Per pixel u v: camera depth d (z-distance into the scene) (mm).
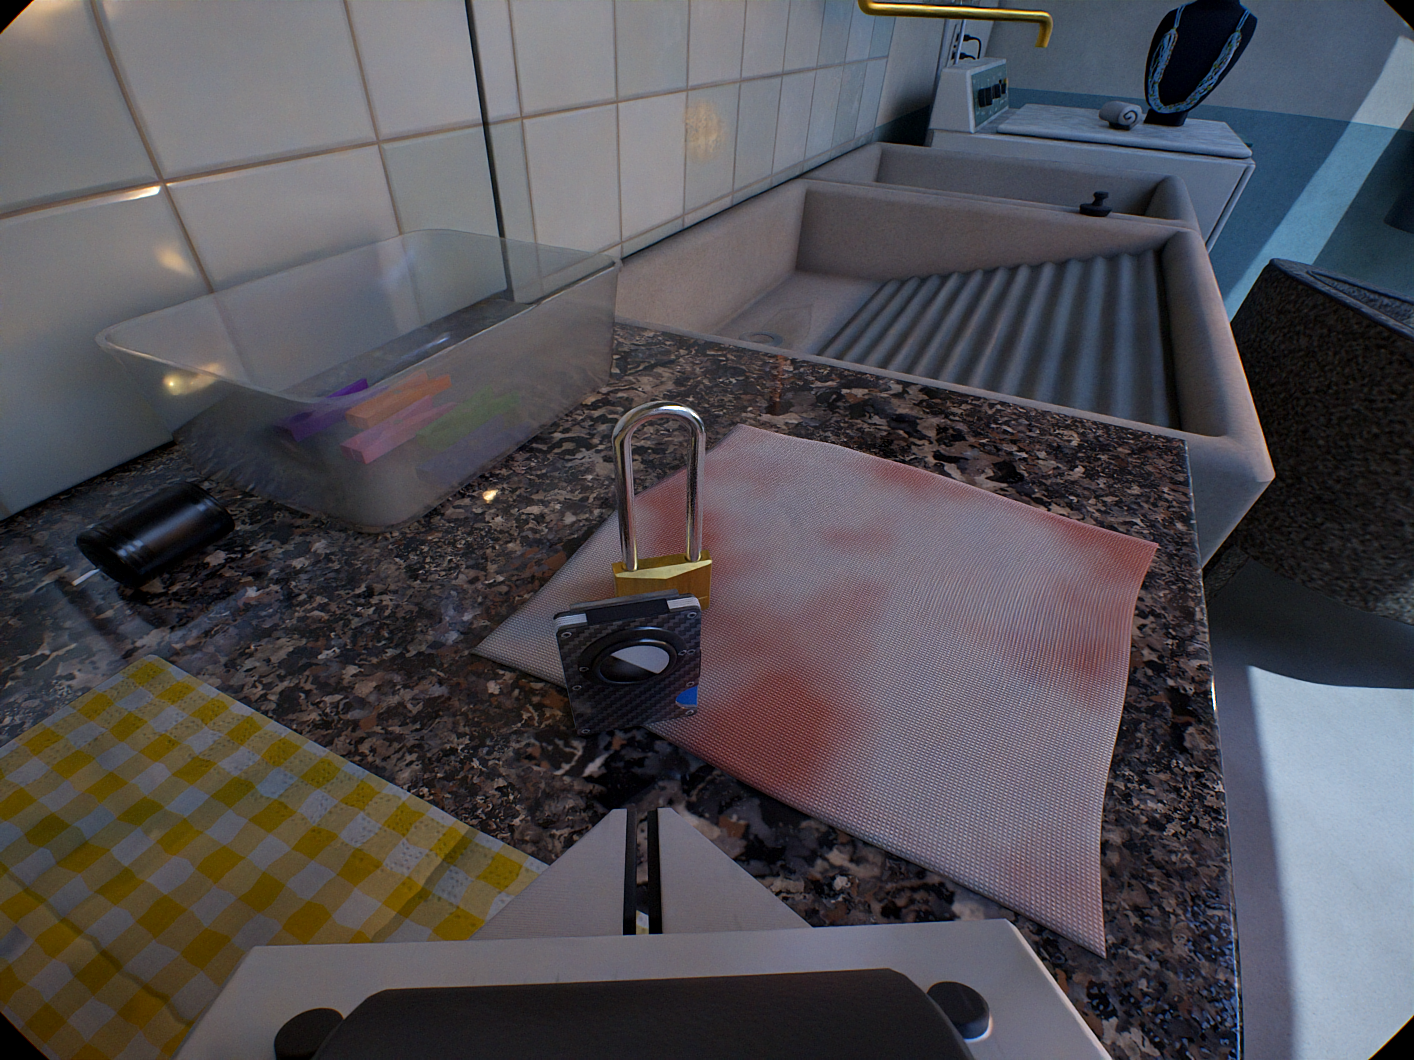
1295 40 2127
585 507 375
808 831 234
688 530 280
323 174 436
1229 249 2558
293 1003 70
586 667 226
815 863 225
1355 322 1054
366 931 203
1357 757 1249
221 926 202
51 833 222
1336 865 1085
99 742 249
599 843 131
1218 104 2311
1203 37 1521
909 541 360
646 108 717
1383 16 1973
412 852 222
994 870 224
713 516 371
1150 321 771
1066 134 1483
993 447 440
